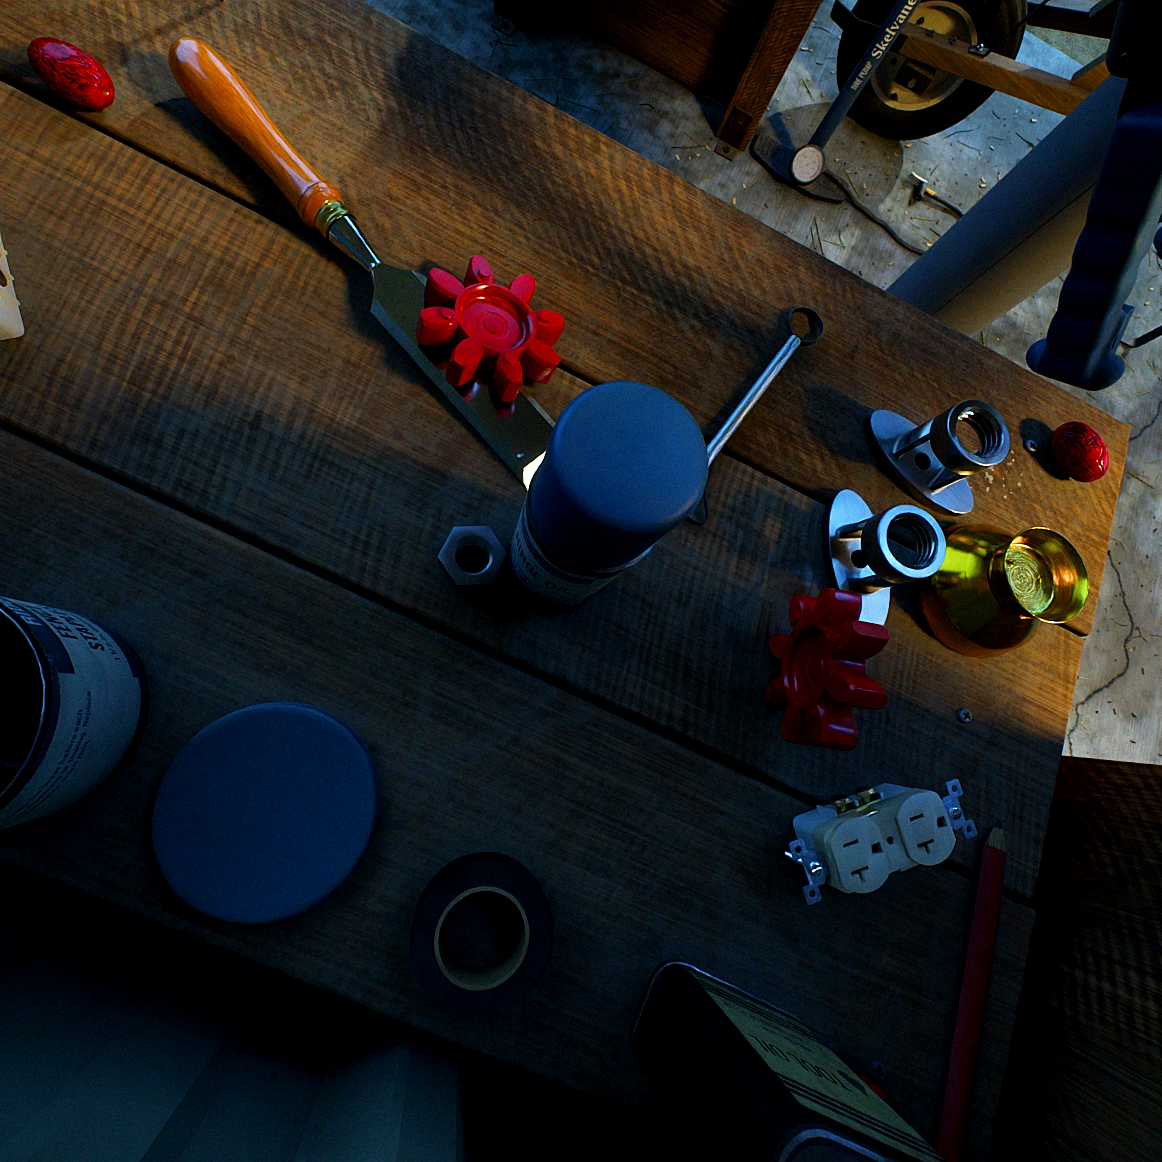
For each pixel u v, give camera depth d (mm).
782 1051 232
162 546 287
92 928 303
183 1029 256
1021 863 337
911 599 358
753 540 347
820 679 291
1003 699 356
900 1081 301
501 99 376
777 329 380
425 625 306
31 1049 220
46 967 263
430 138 360
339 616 295
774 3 1216
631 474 176
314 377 317
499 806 292
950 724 346
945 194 1614
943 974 316
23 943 266
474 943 278
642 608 326
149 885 259
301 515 302
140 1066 228
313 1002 325
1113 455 411
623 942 290
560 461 173
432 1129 223
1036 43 1813
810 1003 300
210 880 256
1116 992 335
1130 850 359
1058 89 1283
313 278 328
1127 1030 323
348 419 316
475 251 351
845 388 380
